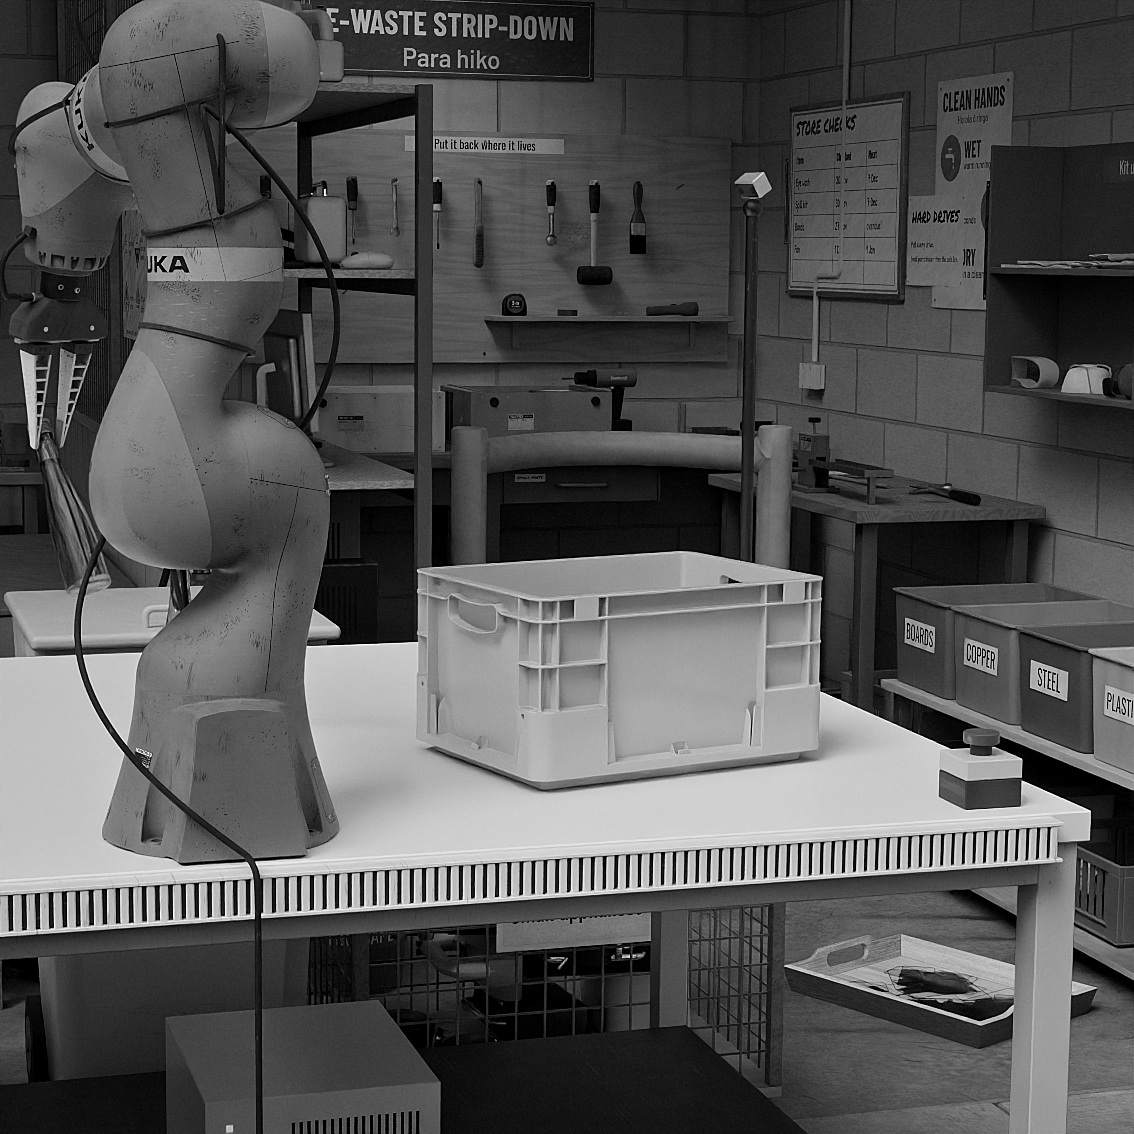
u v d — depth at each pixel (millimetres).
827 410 7269
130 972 3865
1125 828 5375
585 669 2738
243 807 2397
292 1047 3244
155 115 2359
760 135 7711
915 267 6654
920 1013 4640
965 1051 4539
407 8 7338
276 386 5496
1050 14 5911
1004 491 6209
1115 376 5634
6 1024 4641
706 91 7655
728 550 6709
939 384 6547
